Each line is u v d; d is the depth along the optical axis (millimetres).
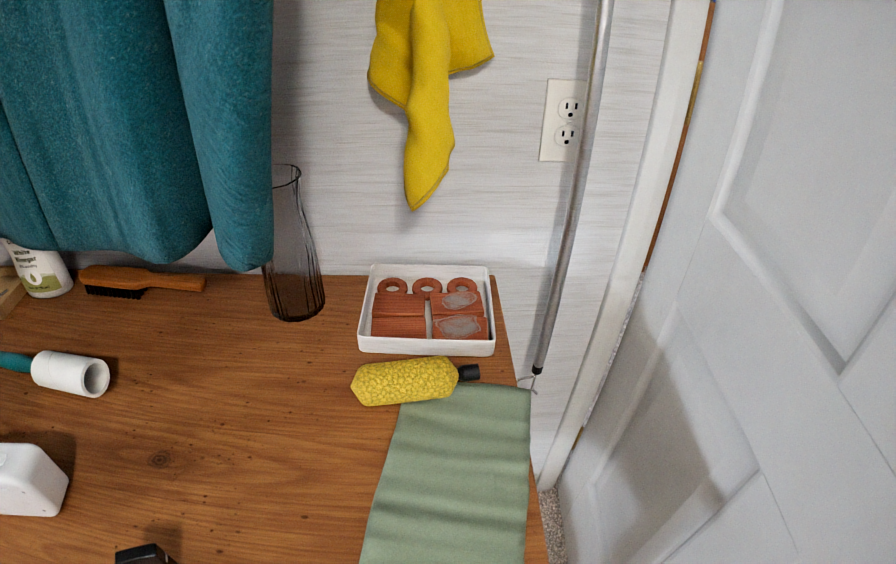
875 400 248
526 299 741
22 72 338
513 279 719
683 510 509
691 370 545
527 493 398
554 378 854
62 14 310
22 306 622
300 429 468
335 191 639
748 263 434
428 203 647
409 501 393
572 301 743
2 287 651
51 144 378
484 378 526
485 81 550
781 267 389
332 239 683
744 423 411
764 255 419
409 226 668
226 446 446
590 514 836
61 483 367
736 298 452
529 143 593
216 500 392
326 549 358
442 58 430
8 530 332
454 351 550
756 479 374
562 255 622
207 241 690
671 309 608
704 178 527
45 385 469
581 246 682
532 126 580
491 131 586
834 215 311
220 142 341
